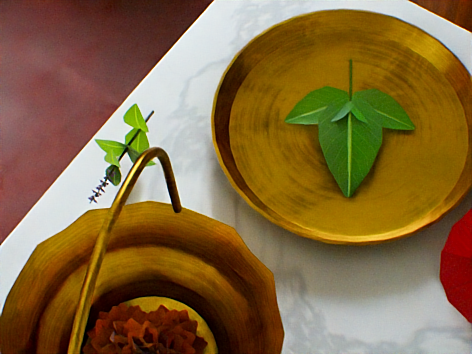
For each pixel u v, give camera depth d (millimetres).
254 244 611
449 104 656
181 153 648
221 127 644
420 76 669
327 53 682
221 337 570
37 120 1625
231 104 661
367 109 649
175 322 561
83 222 559
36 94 1653
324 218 614
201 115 663
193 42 697
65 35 1719
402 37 681
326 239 591
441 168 630
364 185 626
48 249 553
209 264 572
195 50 693
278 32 681
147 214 566
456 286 581
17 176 1569
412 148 639
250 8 711
